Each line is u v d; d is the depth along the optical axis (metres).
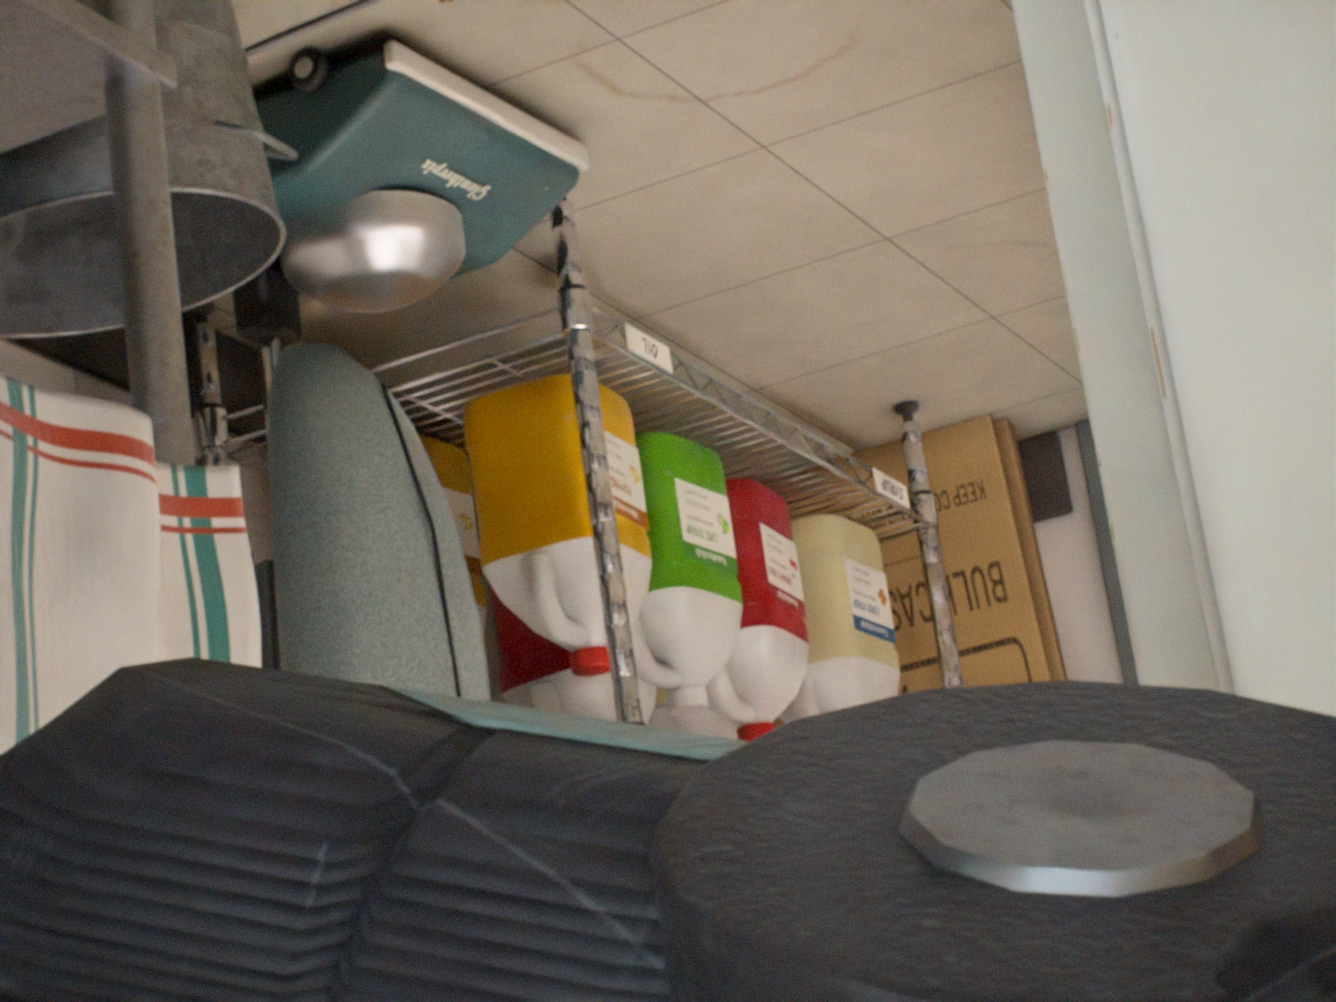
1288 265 0.341
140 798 0.088
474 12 2.863
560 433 3.238
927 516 3.920
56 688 1.954
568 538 3.203
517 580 3.232
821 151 3.241
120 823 0.087
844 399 3.932
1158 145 0.351
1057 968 0.073
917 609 4.066
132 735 0.090
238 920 0.084
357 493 2.873
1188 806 0.080
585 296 3.176
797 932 0.075
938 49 3.059
